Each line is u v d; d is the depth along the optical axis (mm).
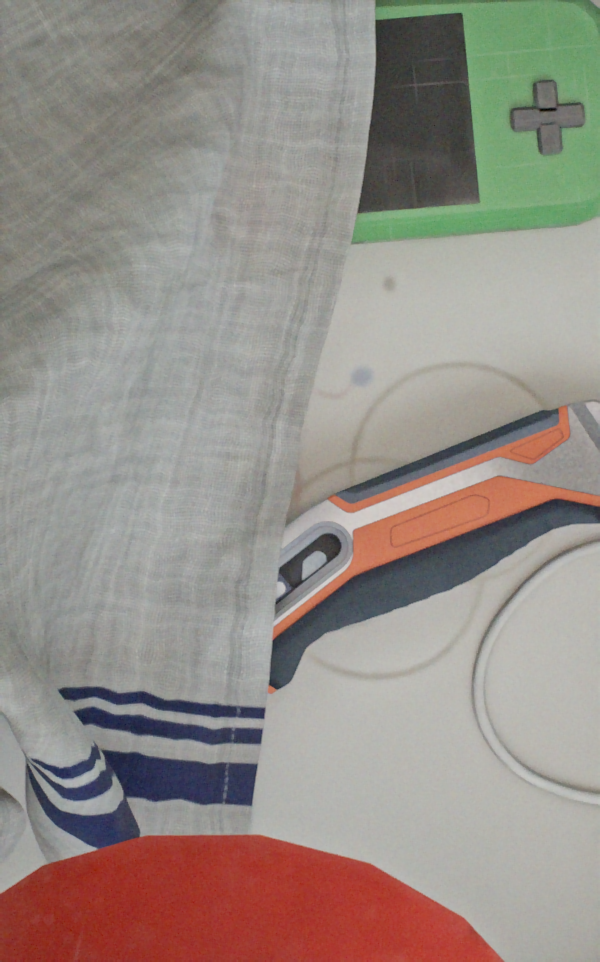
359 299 843
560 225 835
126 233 736
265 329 827
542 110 821
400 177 823
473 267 843
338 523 819
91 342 704
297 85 823
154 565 819
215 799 832
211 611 816
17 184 785
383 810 837
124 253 729
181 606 818
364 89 822
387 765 838
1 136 802
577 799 834
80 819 697
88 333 703
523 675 838
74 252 729
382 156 823
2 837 715
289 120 823
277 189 822
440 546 817
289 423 832
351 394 842
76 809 690
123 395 756
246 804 833
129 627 817
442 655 839
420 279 843
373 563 818
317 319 829
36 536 712
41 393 680
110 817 704
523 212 824
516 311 842
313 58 823
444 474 818
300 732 838
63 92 815
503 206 823
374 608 816
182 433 817
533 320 842
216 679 816
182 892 507
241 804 833
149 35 821
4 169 791
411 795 837
